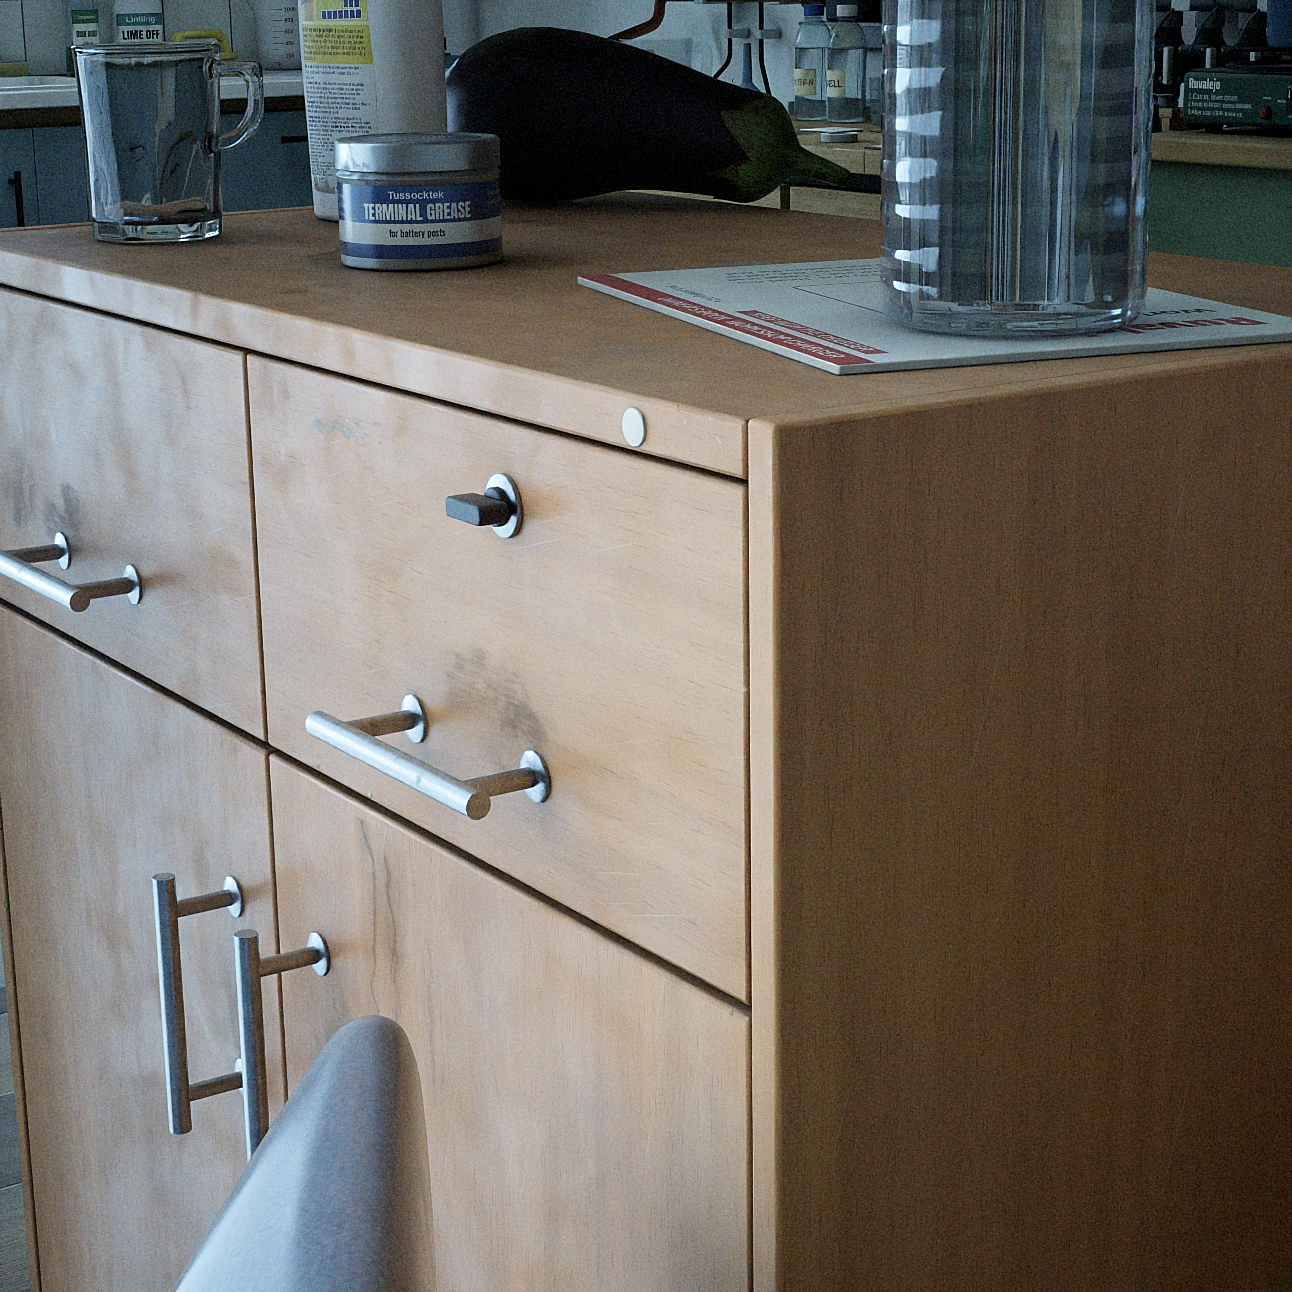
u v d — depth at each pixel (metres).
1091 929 0.943
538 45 1.533
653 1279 0.966
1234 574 0.947
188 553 1.233
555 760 0.967
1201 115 3.277
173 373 1.214
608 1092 0.972
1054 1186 0.960
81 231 1.459
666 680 0.894
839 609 0.845
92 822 1.403
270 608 1.163
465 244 1.242
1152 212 3.288
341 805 1.132
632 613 0.905
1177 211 3.251
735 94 1.518
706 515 0.857
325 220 1.499
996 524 0.876
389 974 1.118
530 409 0.941
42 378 1.362
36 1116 1.567
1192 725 0.951
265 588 1.164
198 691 1.249
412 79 1.439
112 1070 1.438
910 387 0.885
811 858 0.860
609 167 1.528
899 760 0.873
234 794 1.231
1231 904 0.984
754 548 0.835
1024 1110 0.943
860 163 3.656
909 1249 0.924
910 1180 0.917
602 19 5.267
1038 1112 0.947
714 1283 0.929
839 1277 0.907
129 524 1.290
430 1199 0.874
